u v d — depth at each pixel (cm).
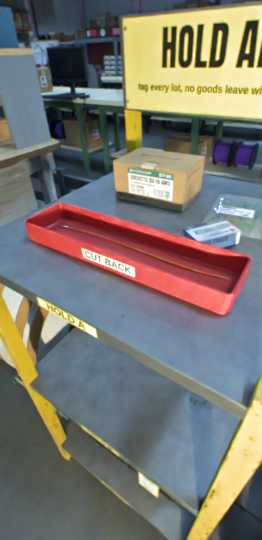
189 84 56.7
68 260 41.3
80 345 75.2
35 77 101.8
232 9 47.0
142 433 57.4
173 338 29.6
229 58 50.7
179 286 32.9
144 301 34.1
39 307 78.4
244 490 90.9
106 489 92.1
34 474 95.9
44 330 77.0
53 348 74.6
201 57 53.1
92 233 46.1
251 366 26.8
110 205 55.9
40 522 86.0
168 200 52.6
